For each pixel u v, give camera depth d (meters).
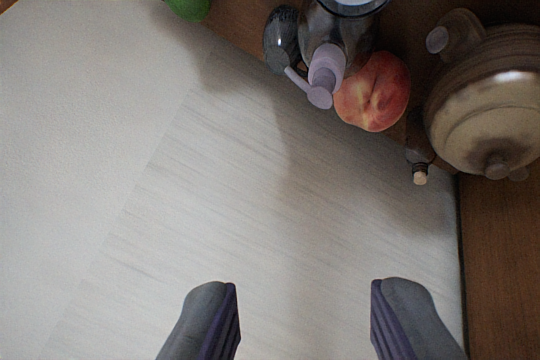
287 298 0.362
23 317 0.271
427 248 0.470
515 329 0.353
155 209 0.350
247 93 0.469
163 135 0.391
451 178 0.558
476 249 0.446
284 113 0.479
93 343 0.281
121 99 0.390
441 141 0.285
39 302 0.279
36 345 0.267
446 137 0.276
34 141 0.333
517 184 0.417
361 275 0.410
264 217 0.394
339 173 0.469
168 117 0.404
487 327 0.388
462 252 0.493
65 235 0.308
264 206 0.400
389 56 0.307
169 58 0.443
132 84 0.405
